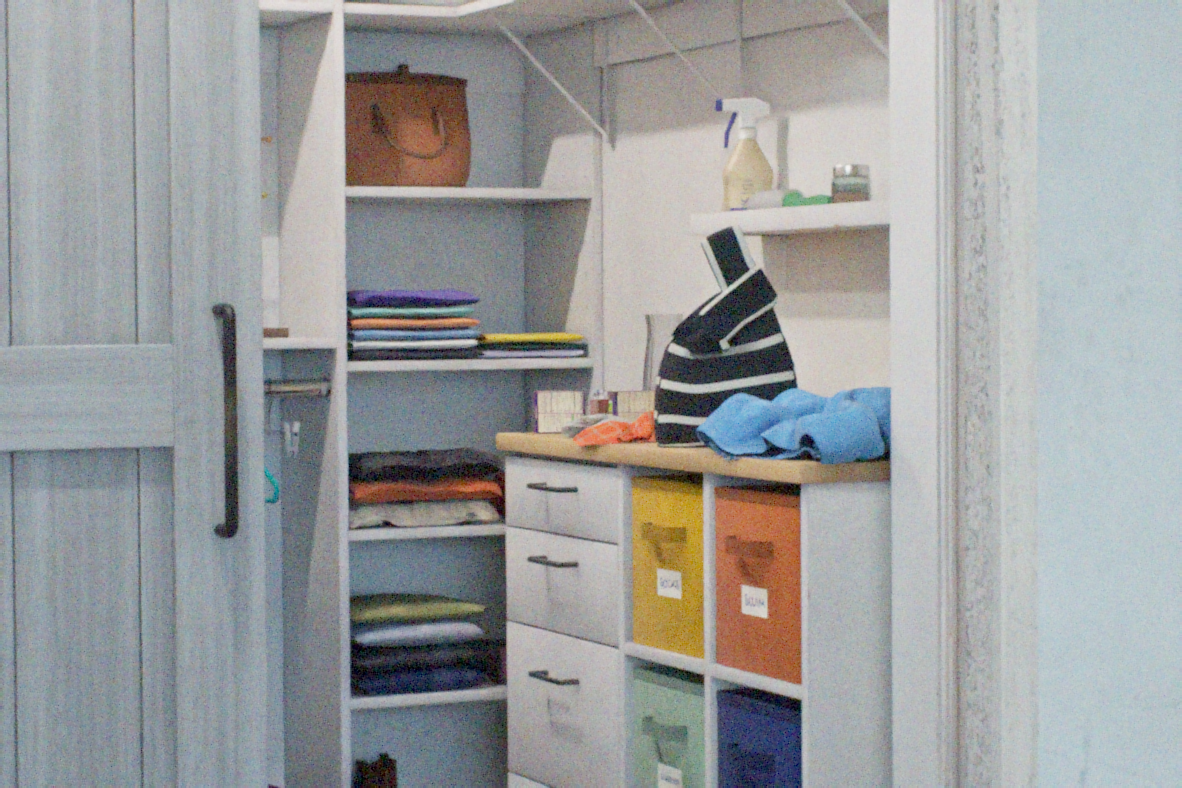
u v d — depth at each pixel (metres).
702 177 5.161
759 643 4.063
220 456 3.361
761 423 4.123
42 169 3.284
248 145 3.366
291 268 5.589
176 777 3.358
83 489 3.312
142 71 3.329
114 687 3.333
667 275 5.302
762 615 4.051
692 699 4.281
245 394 3.372
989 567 2.562
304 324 5.522
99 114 3.310
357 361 5.394
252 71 3.366
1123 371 2.521
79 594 3.313
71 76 3.295
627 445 4.450
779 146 4.888
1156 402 2.536
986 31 2.550
